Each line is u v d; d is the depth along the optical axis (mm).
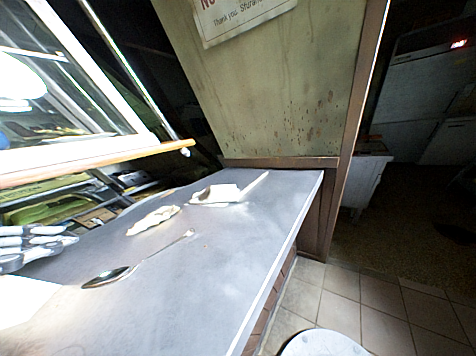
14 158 227
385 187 1748
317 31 256
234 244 217
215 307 144
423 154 2021
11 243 159
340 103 317
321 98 324
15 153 226
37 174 233
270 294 632
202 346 119
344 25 239
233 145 534
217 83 392
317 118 357
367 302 747
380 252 989
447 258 894
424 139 1871
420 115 1725
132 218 331
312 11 242
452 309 680
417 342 602
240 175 509
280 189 365
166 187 1796
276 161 487
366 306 734
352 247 1054
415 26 1384
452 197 1413
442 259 892
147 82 1768
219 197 316
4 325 148
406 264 894
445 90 1515
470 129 1663
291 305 780
